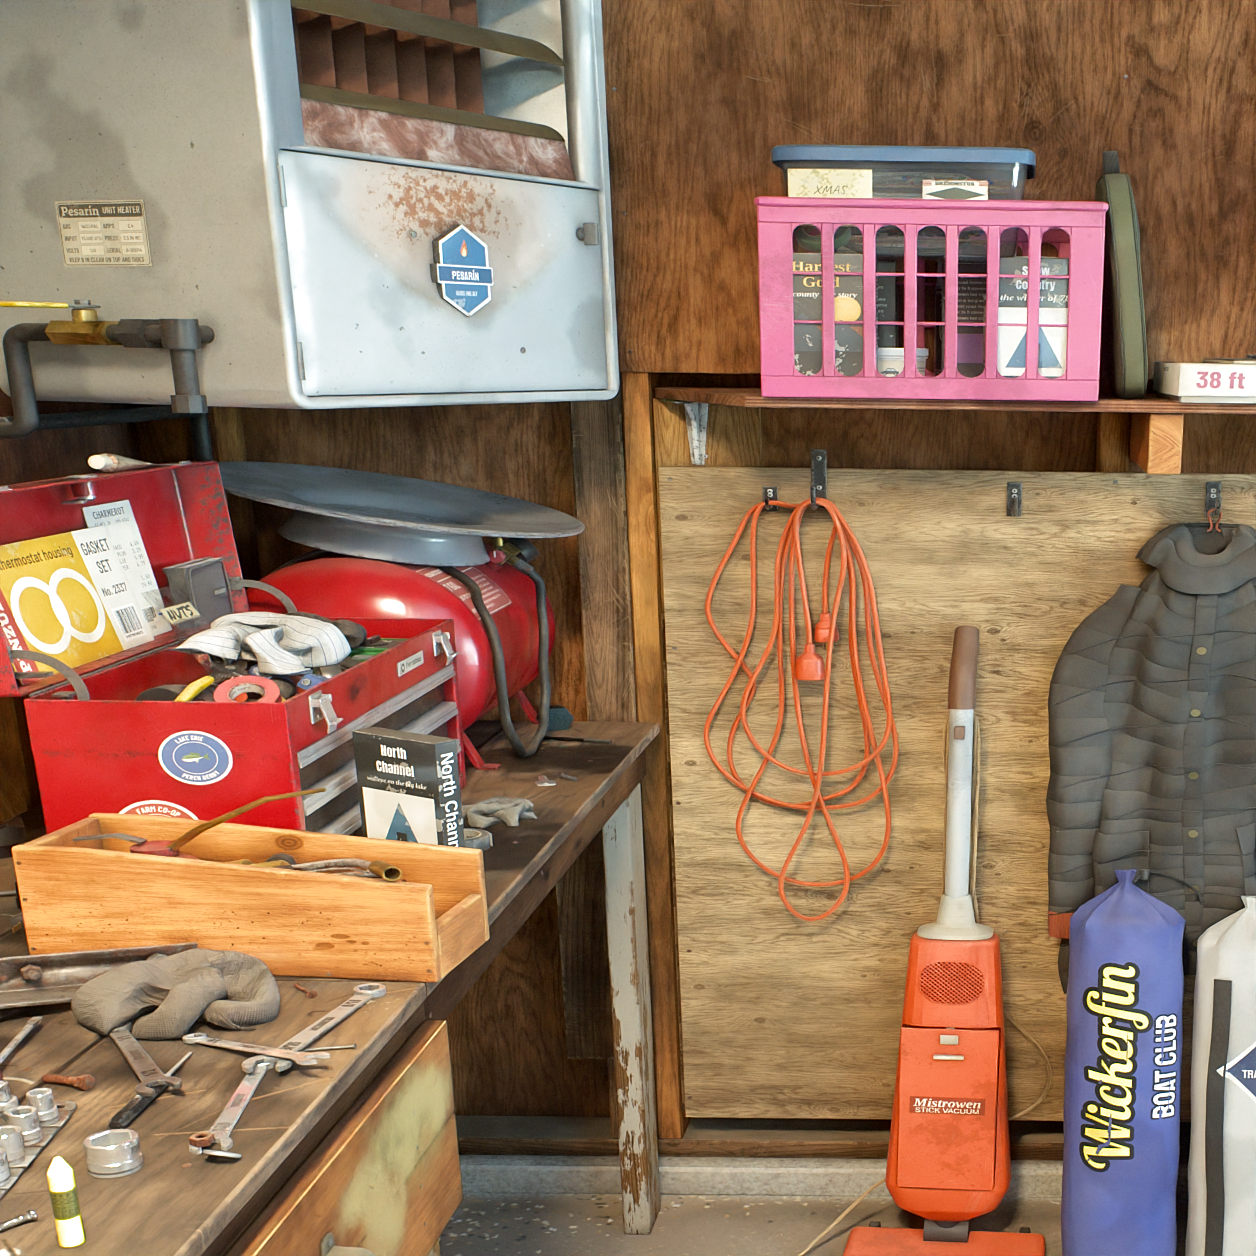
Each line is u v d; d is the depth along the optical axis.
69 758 1.627
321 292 1.754
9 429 1.837
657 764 2.623
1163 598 2.430
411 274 1.861
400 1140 1.456
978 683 2.563
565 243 2.058
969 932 2.519
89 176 1.751
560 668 2.663
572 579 2.618
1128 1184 2.432
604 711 2.594
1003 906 2.678
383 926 1.496
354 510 2.319
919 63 2.298
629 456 2.473
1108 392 2.447
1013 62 2.298
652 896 2.693
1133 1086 2.416
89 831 1.592
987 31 2.285
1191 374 2.106
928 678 2.560
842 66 2.298
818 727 2.583
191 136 1.691
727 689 2.536
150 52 1.679
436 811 1.713
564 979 2.673
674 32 2.284
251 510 2.573
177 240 1.734
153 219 1.738
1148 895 2.499
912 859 2.652
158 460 2.519
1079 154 2.335
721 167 2.338
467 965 1.709
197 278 1.739
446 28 1.875
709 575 2.508
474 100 2.052
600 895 2.628
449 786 1.713
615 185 2.345
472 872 1.592
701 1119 2.907
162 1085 1.283
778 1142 2.833
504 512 2.370
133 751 1.625
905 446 2.556
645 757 2.575
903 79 2.304
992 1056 2.532
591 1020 2.696
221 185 1.695
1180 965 2.441
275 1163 1.199
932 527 2.487
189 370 1.734
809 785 2.613
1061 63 2.299
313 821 1.718
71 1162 1.174
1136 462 2.347
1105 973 2.406
